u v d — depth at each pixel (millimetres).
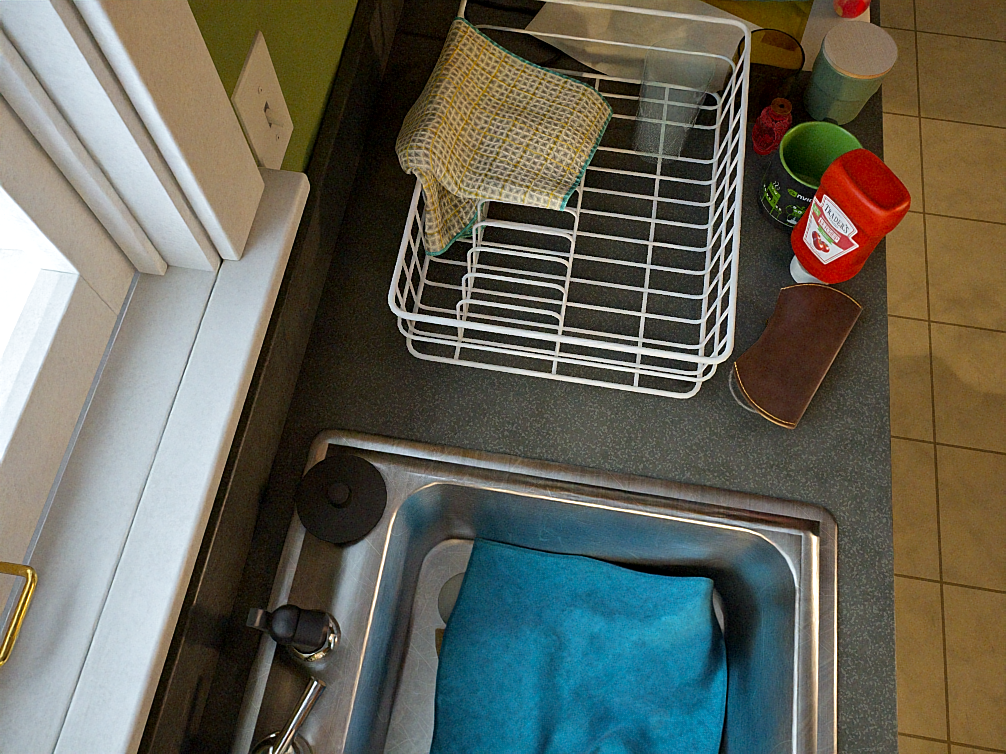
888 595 779
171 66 517
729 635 942
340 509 788
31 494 575
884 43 928
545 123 864
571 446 836
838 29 936
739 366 840
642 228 939
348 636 760
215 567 711
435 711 900
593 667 887
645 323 891
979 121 2153
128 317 654
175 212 594
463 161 847
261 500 805
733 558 878
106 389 629
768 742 779
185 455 609
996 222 2030
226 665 752
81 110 502
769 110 928
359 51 911
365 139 987
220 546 715
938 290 1954
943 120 2154
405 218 943
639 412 851
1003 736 1572
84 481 601
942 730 1576
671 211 948
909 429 1816
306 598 773
